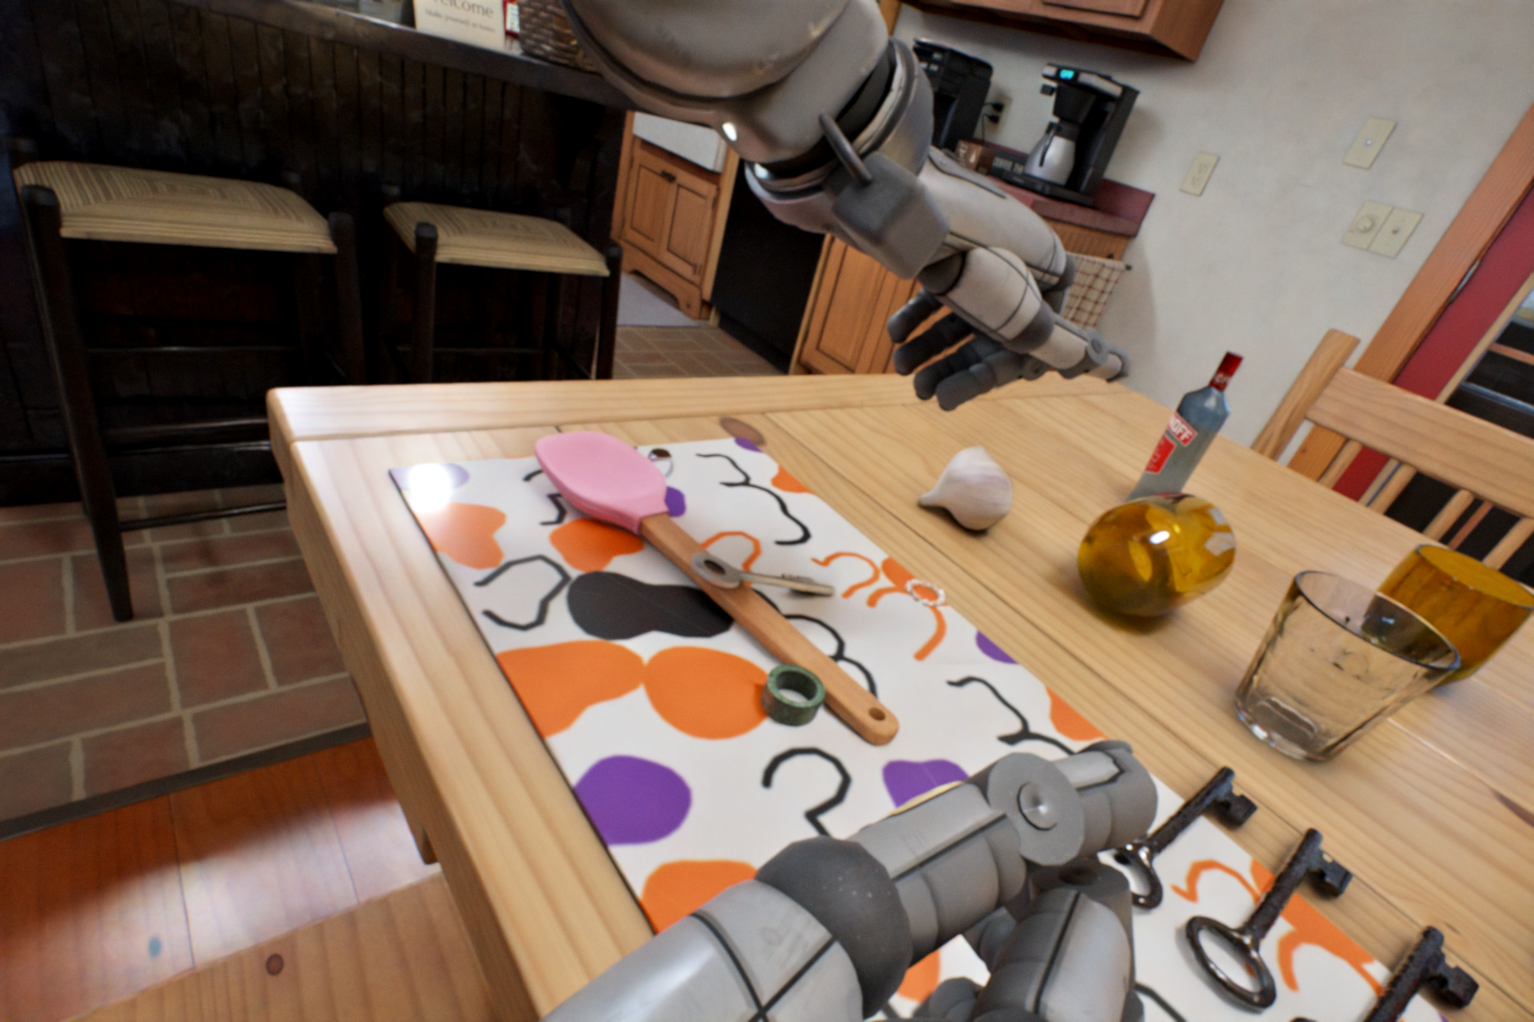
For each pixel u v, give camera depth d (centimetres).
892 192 16.7
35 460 135.4
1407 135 189.9
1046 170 229.6
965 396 33.3
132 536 138.5
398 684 30.8
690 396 64.1
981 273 27.2
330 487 40.6
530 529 41.6
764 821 29.3
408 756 30.7
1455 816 41.7
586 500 42.4
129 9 112.9
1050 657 44.7
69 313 98.8
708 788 30.0
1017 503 62.9
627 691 33.3
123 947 85.0
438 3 115.6
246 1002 45.8
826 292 271.2
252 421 120.1
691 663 35.9
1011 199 28.4
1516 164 174.6
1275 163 212.2
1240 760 41.0
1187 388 240.1
